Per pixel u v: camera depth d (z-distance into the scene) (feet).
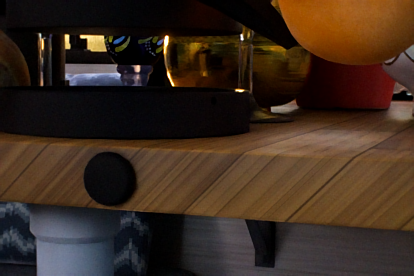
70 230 1.433
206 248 4.569
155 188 1.172
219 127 1.361
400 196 1.064
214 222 4.542
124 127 1.288
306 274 4.399
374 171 1.072
